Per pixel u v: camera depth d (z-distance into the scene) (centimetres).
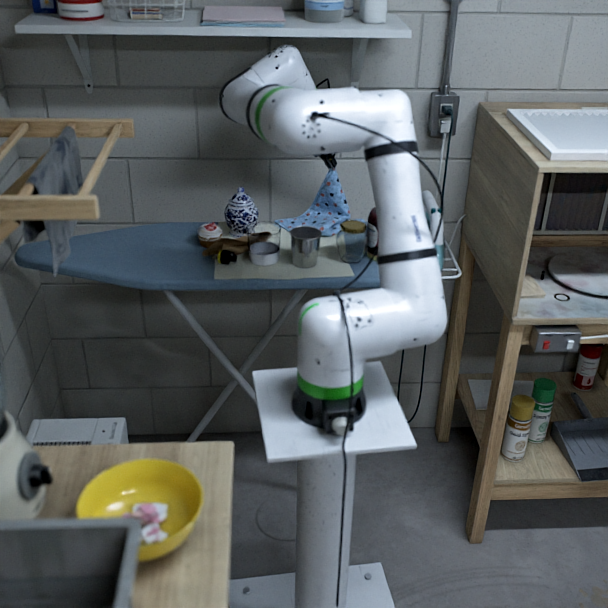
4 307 201.7
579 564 223.1
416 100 214.0
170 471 121.2
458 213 232.7
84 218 130.0
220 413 266.1
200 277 185.3
